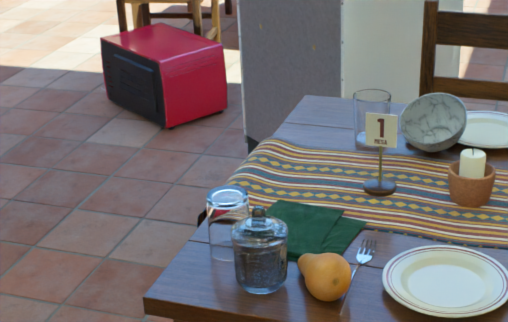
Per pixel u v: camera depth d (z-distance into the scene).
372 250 1.321
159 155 3.489
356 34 2.475
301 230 1.377
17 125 3.851
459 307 1.160
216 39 4.438
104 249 2.835
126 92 3.849
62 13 5.567
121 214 3.051
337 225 1.386
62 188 3.257
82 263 2.763
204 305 1.208
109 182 3.284
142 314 2.493
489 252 1.300
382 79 2.603
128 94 3.840
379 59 2.564
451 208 1.427
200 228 1.406
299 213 1.424
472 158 1.395
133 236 2.905
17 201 3.181
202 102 3.749
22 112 3.993
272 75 2.847
